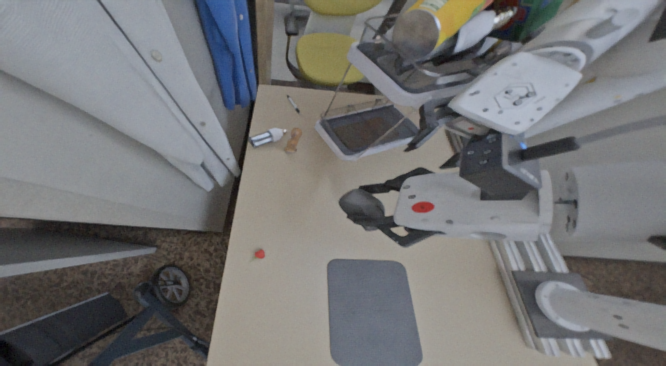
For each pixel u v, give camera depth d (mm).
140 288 665
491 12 219
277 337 341
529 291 372
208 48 547
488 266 422
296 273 387
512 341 367
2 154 164
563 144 95
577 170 117
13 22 116
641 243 379
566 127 498
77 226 1076
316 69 994
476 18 221
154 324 922
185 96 279
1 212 166
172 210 466
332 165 499
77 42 140
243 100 762
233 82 689
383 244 424
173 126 259
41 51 133
